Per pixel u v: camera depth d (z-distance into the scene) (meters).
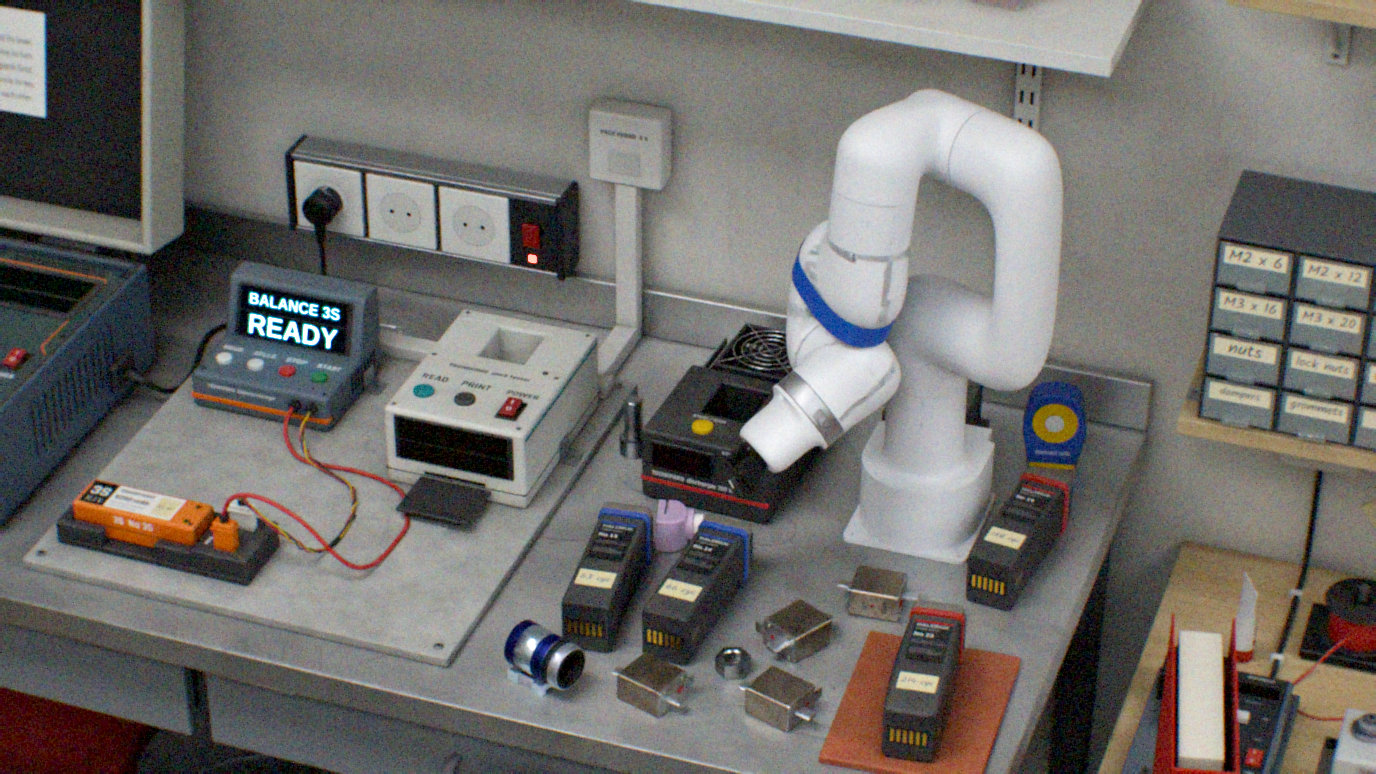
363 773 2.897
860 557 2.974
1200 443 3.178
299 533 2.980
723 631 2.868
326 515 3.007
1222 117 2.972
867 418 3.191
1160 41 2.953
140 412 3.190
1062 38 2.724
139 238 3.214
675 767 2.712
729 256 3.260
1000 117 2.733
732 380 3.093
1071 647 3.287
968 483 2.952
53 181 3.282
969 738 2.717
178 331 3.333
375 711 2.805
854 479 3.092
